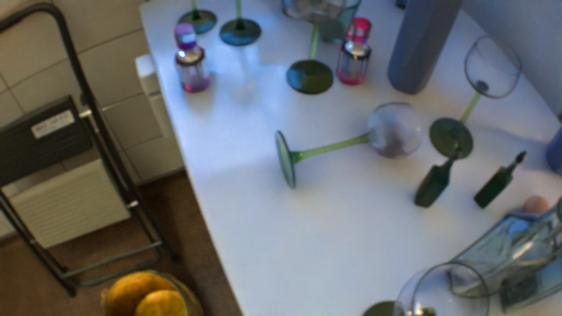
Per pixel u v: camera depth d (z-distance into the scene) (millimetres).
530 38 602
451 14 417
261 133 505
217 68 568
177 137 501
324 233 432
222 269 1176
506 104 552
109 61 806
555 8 501
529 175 479
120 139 1034
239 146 493
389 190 464
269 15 642
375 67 579
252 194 457
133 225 1241
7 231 1080
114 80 858
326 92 547
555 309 364
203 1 664
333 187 465
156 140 1113
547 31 548
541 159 496
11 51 624
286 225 436
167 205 1289
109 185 899
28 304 1029
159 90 629
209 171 472
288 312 381
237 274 403
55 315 1027
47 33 653
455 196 460
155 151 1152
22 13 558
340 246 424
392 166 483
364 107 534
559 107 586
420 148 499
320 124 516
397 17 655
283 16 641
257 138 500
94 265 1041
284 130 508
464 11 689
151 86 601
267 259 414
